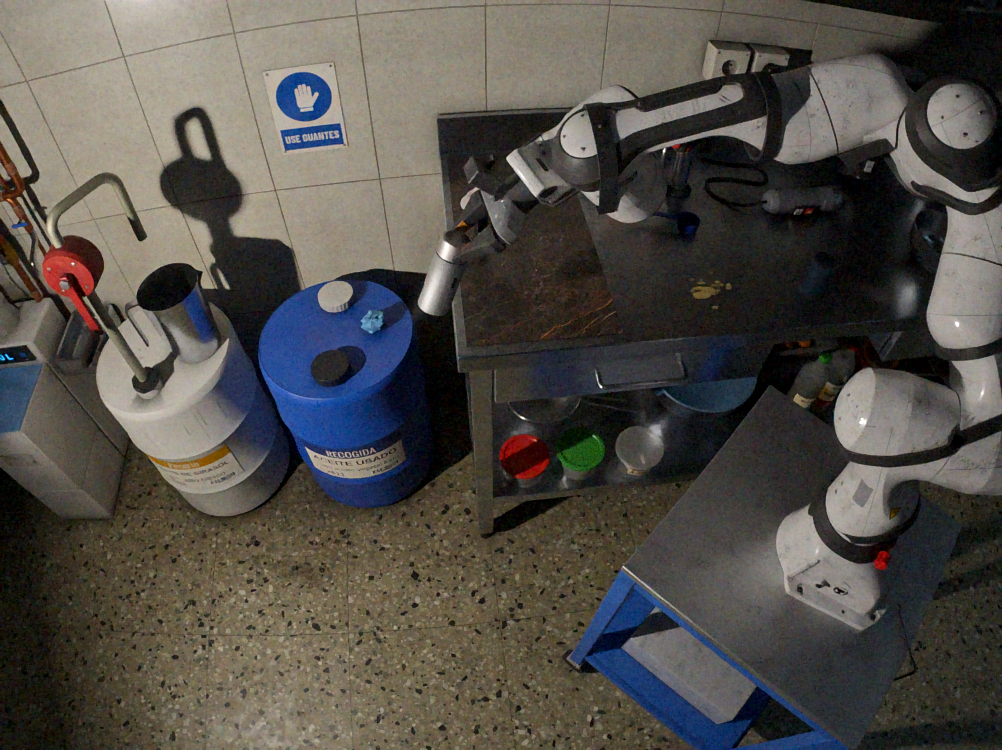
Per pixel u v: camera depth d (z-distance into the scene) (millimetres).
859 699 684
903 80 540
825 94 567
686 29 1144
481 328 991
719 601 794
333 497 1701
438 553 1639
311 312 1438
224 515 1661
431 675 1428
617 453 1469
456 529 1685
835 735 663
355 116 1237
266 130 1229
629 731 1330
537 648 1474
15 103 1036
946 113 462
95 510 1609
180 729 1292
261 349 1367
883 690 688
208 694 1360
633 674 1231
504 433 1591
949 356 546
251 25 1036
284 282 1586
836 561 730
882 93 542
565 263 1087
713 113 589
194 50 1051
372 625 1508
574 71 1210
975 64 1200
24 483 1455
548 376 1068
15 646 1377
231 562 1602
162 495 1724
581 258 1096
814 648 739
